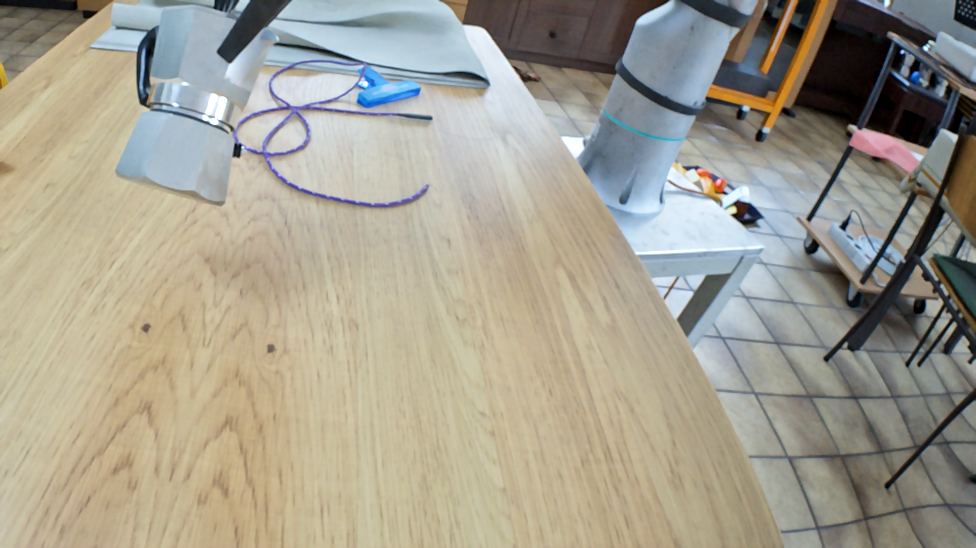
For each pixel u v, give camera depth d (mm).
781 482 1028
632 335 441
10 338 416
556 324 451
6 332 421
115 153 650
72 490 322
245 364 408
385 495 327
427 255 521
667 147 726
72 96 775
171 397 381
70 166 623
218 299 462
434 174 644
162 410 372
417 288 483
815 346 1373
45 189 583
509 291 483
